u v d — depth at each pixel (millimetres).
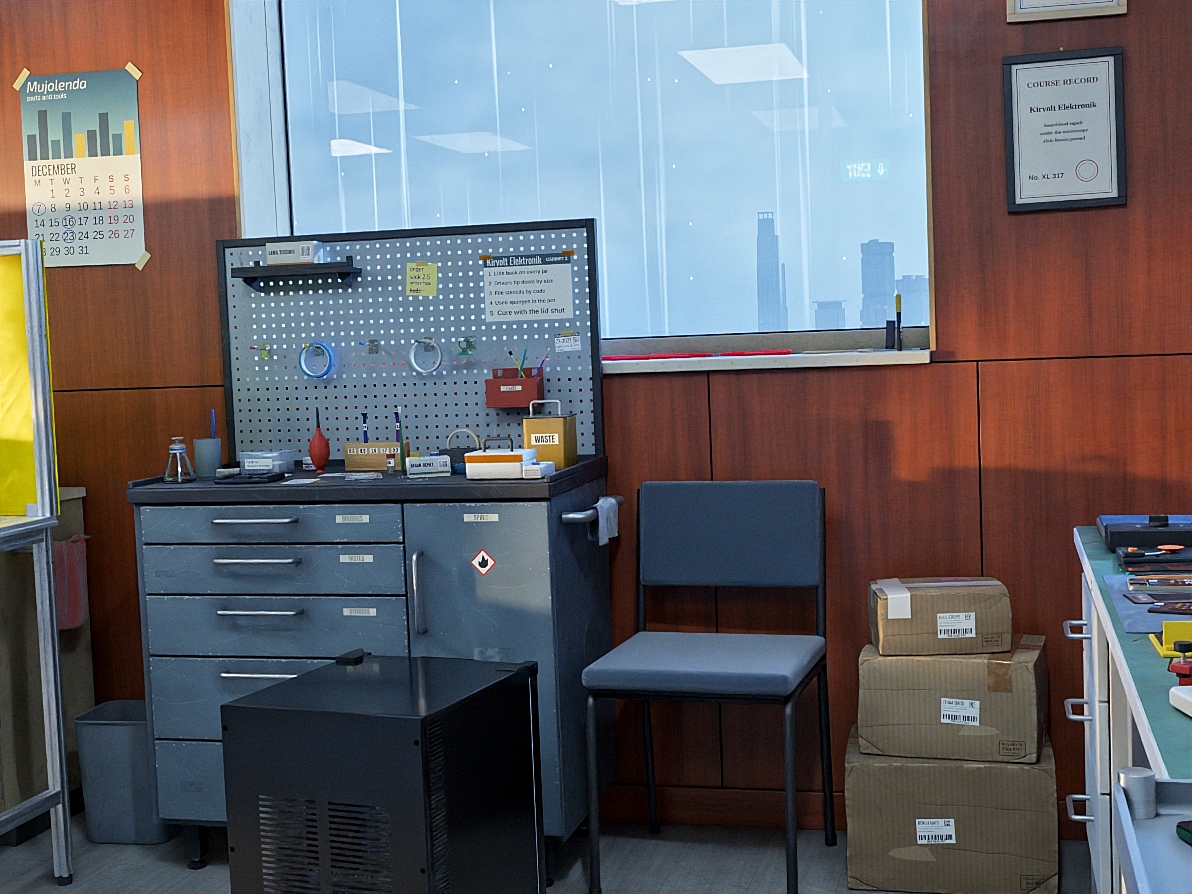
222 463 3875
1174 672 1617
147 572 3367
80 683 3923
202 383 3872
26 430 3370
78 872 3474
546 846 3250
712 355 3744
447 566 3194
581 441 3584
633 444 3610
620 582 3644
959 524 3440
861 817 3159
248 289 3761
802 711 3561
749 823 3601
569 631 3259
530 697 2943
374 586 3237
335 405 3728
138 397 3919
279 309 3745
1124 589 2219
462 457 3523
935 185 3396
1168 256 3289
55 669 3361
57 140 3914
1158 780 1082
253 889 2717
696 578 3453
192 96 3817
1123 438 3341
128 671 3988
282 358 3753
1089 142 3302
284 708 2666
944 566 3455
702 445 3570
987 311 3389
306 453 3757
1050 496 3388
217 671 3344
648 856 3430
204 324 3858
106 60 3867
